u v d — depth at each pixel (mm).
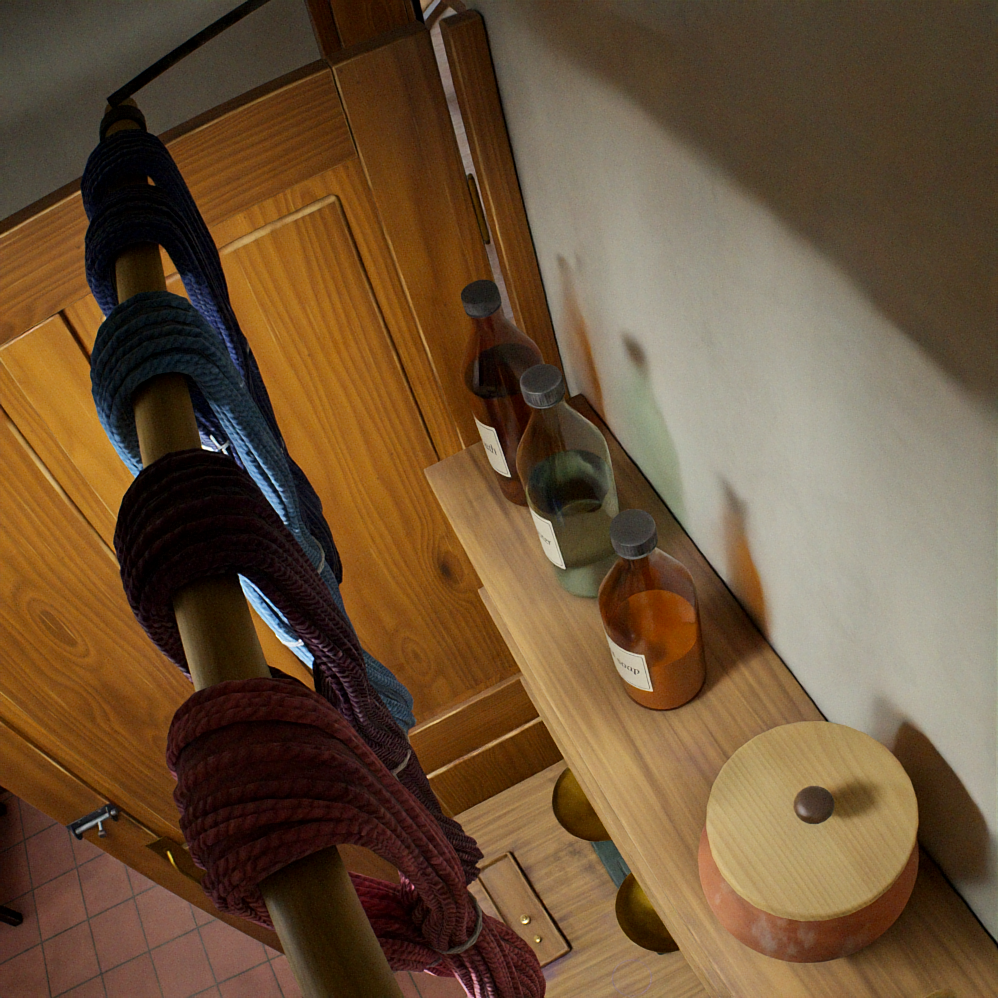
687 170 666
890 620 720
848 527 712
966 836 773
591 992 1677
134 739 1400
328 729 322
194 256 555
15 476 988
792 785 712
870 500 657
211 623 349
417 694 1726
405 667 1654
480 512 1172
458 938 433
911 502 605
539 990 590
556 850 1859
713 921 858
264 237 992
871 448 620
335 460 1268
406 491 1378
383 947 403
